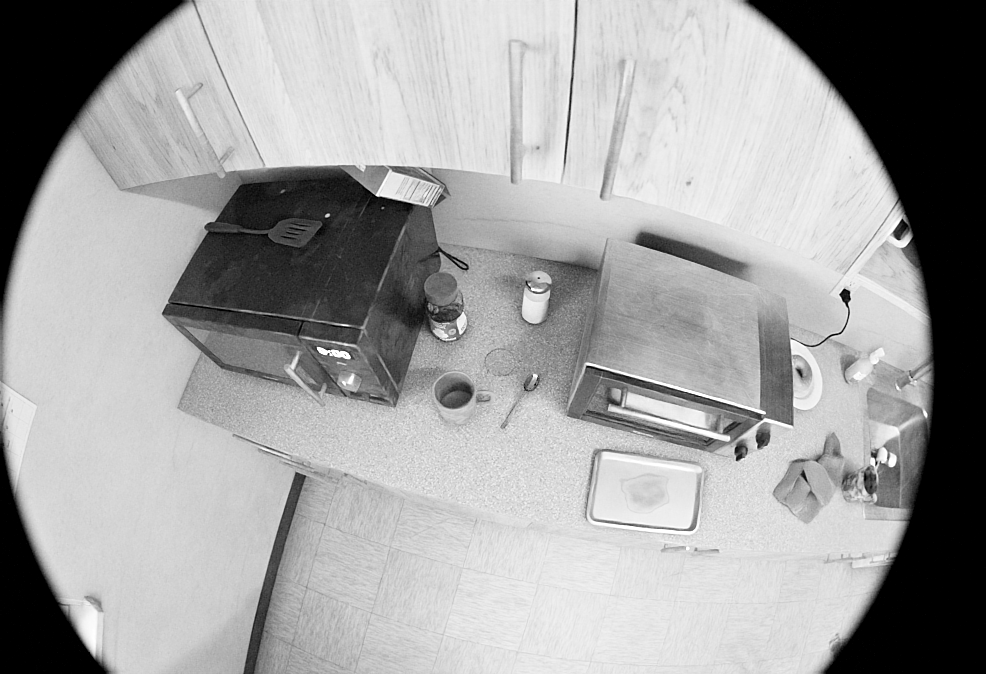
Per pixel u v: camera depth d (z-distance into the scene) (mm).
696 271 723
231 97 386
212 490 1145
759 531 715
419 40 304
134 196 645
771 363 631
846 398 809
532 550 1587
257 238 767
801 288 793
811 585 1311
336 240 738
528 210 907
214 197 913
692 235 809
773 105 242
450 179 877
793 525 704
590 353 666
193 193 831
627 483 798
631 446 831
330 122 421
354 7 270
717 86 257
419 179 674
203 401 947
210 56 318
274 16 275
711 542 724
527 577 1542
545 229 948
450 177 872
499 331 964
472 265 1048
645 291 709
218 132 446
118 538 728
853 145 219
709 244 812
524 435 860
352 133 434
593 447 837
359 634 1471
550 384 902
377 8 271
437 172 866
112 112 384
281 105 400
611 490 796
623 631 1399
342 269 706
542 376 911
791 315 891
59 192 431
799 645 1181
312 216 774
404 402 909
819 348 879
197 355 1009
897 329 700
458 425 879
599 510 781
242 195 842
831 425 786
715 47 221
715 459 798
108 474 708
